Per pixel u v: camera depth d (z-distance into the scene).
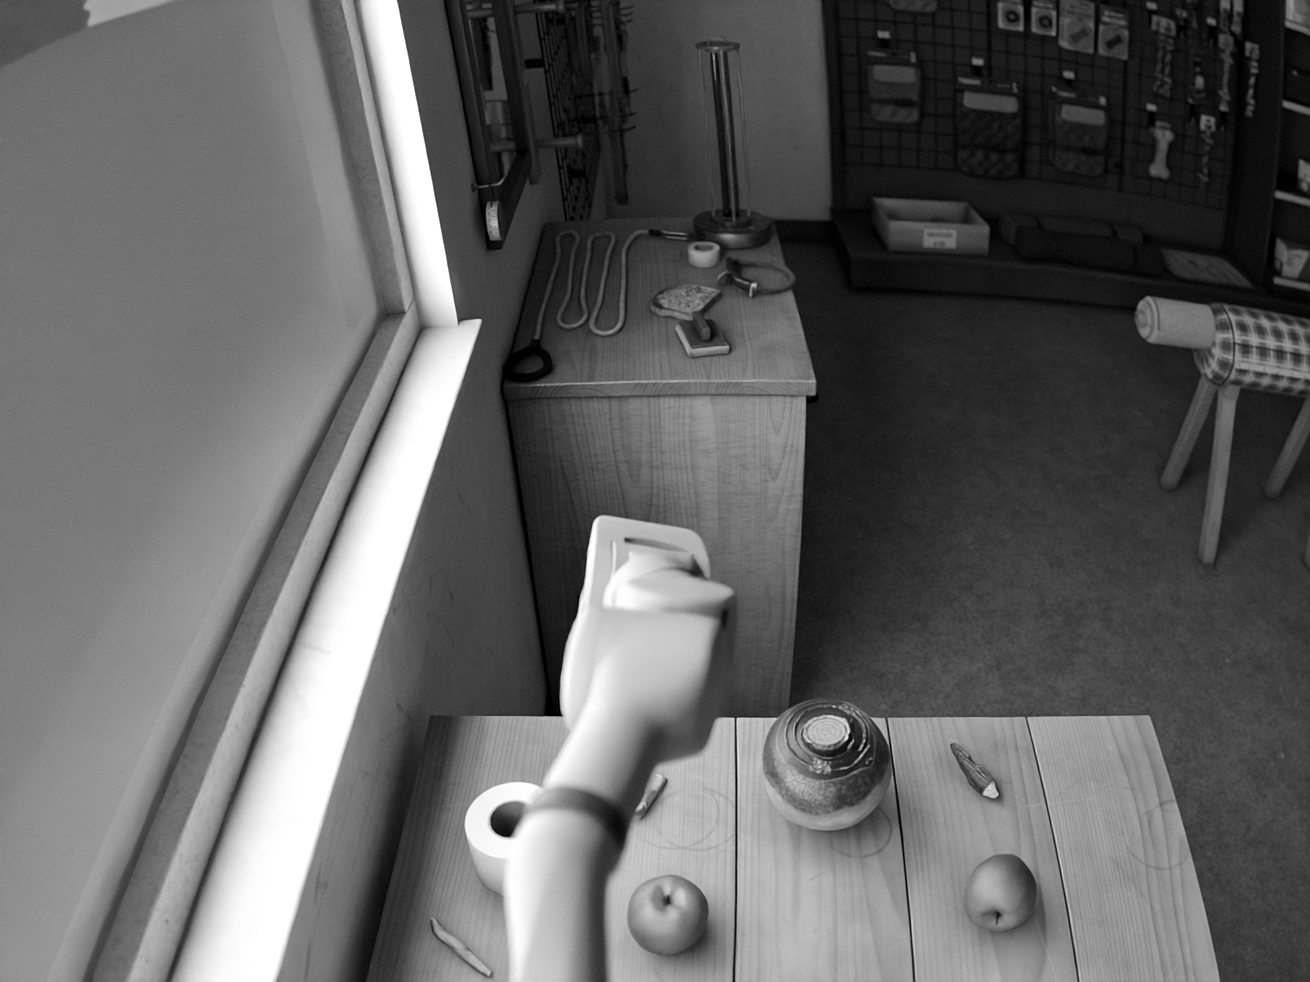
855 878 0.888
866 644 2.185
